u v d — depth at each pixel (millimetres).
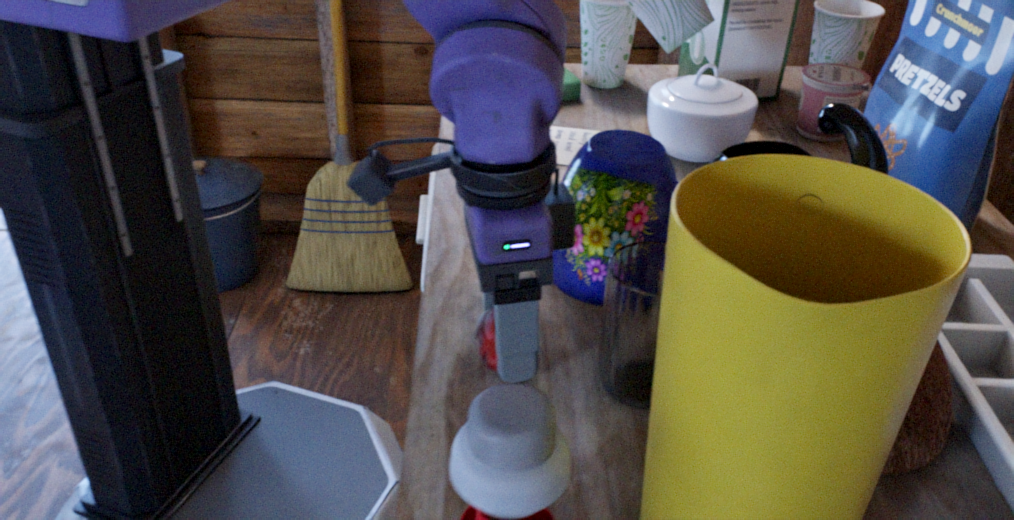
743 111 894
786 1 1015
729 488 415
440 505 524
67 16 715
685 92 908
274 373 1847
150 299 1081
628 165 647
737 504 417
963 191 754
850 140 719
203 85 2254
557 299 709
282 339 1944
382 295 2099
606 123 1015
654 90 934
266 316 2014
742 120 896
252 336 1950
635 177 648
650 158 658
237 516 1209
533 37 492
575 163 674
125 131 983
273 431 1348
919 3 816
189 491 1235
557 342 661
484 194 544
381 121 2317
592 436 577
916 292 344
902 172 794
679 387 414
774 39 1038
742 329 367
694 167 924
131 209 1017
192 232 1129
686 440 422
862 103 1087
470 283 724
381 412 1755
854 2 1078
